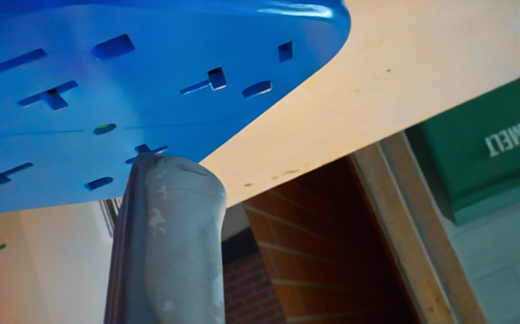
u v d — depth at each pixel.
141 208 0.098
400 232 1.313
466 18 0.300
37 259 0.223
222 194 0.105
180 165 0.105
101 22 0.103
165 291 0.087
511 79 0.412
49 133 0.130
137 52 0.115
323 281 1.742
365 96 0.345
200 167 0.108
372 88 0.338
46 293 0.220
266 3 0.118
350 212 2.895
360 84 0.327
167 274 0.089
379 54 0.301
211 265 0.094
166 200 0.099
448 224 3.373
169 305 0.086
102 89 0.122
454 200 2.903
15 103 0.116
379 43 0.290
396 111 0.388
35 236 0.225
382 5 0.258
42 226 0.225
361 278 2.385
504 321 3.242
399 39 0.294
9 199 0.153
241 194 0.430
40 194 0.157
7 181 0.145
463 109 2.958
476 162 2.903
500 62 0.374
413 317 3.516
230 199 0.431
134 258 0.091
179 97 0.137
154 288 0.087
